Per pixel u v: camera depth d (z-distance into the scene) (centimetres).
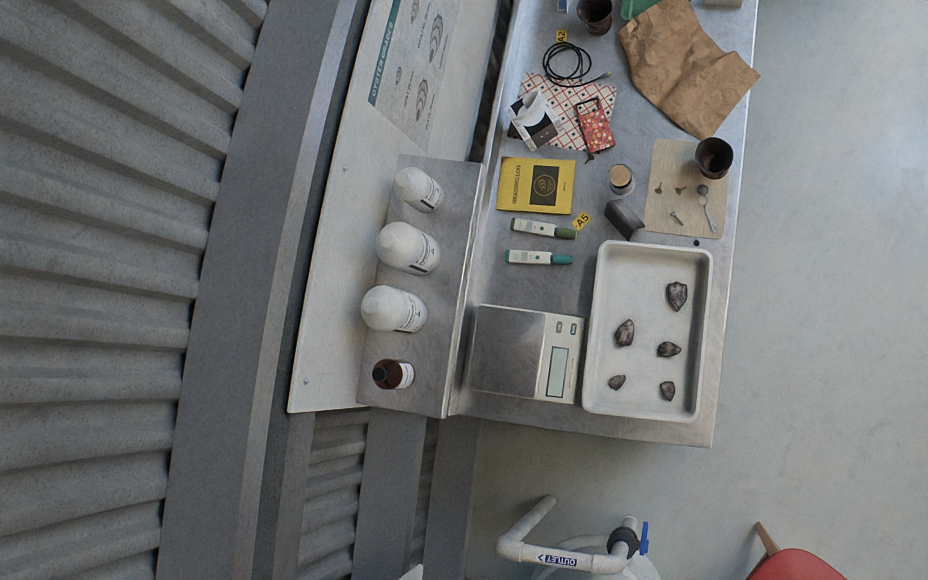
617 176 196.5
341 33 130.1
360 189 144.6
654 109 211.0
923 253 293.0
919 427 277.7
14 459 77.4
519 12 210.2
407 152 167.4
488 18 215.5
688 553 267.1
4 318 75.3
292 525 125.3
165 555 105.0
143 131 100.8
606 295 198.9
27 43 74.8
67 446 85.9
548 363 190.4
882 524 269.3
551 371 190.1
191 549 105.4
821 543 267.9
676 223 203.3
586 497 271.7
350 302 144.7
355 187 142.2
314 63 124.4
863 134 304.0
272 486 121.2
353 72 136.8
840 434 277.3
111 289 96.0
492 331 189.6
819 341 285.3
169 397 108.5
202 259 119.6
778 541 268.1
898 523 269.4
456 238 158.1
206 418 110.4
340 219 137.0
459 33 192.2
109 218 92.4
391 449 193.3
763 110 306.0
